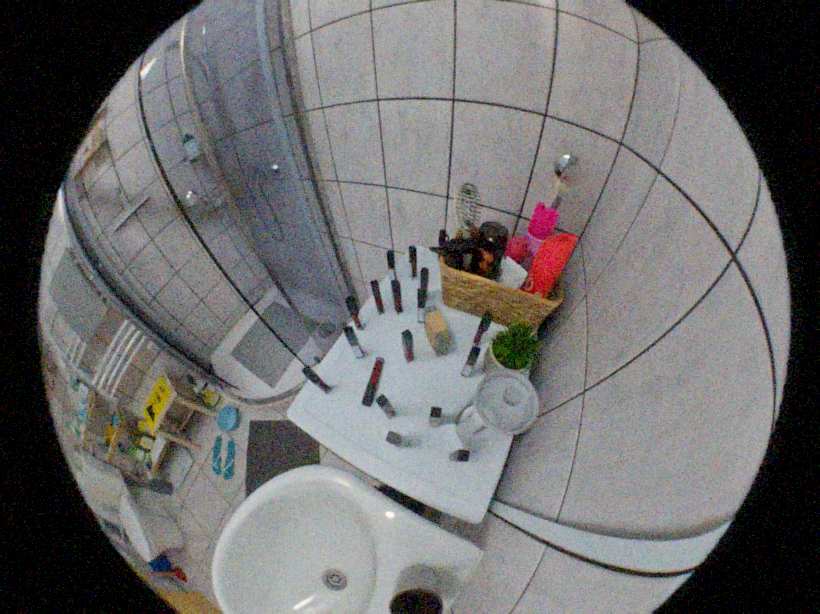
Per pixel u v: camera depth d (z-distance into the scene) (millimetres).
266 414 1176
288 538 344
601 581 60
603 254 323
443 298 536
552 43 187
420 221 686
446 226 657
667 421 101
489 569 215
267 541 311
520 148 398
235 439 1064
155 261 735
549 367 433
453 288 481
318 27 272
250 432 1096
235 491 877
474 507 302
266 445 1060
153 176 542
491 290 431
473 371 450
